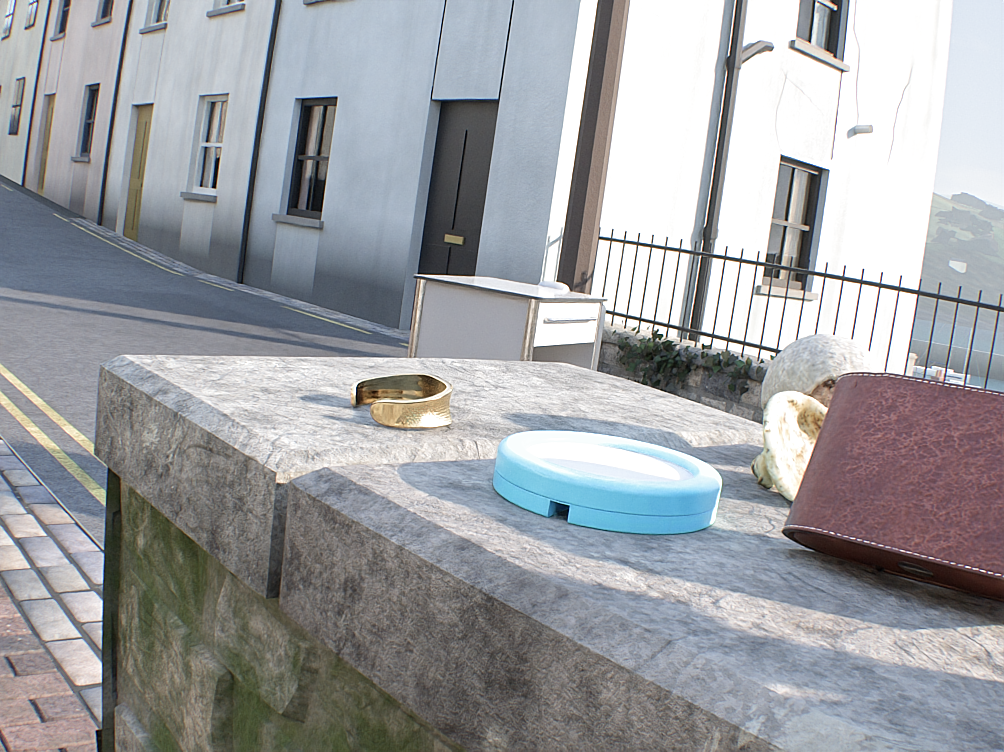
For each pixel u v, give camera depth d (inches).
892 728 10.13
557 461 17.69
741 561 15.45
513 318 112.69
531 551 14.66
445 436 21.63
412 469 18.38
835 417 16.24
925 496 14.56
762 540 16.77
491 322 114.08
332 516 16.60
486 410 24.95
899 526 14.59
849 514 15.16
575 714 12.52
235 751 21.68
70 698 77.47
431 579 14.67
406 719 16.62
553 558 14.47
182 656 23.04
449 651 14.41
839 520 15.22
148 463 22.90
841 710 10.49
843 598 14.24
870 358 22.64
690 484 16.64
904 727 10.17
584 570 14.13
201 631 22.80
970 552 13.74
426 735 16.17
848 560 16.09
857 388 16.13
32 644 85.22
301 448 19.04
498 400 26.34
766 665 11.53
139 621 25.47
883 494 14.98
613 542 15.62
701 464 18.32
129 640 26.25
